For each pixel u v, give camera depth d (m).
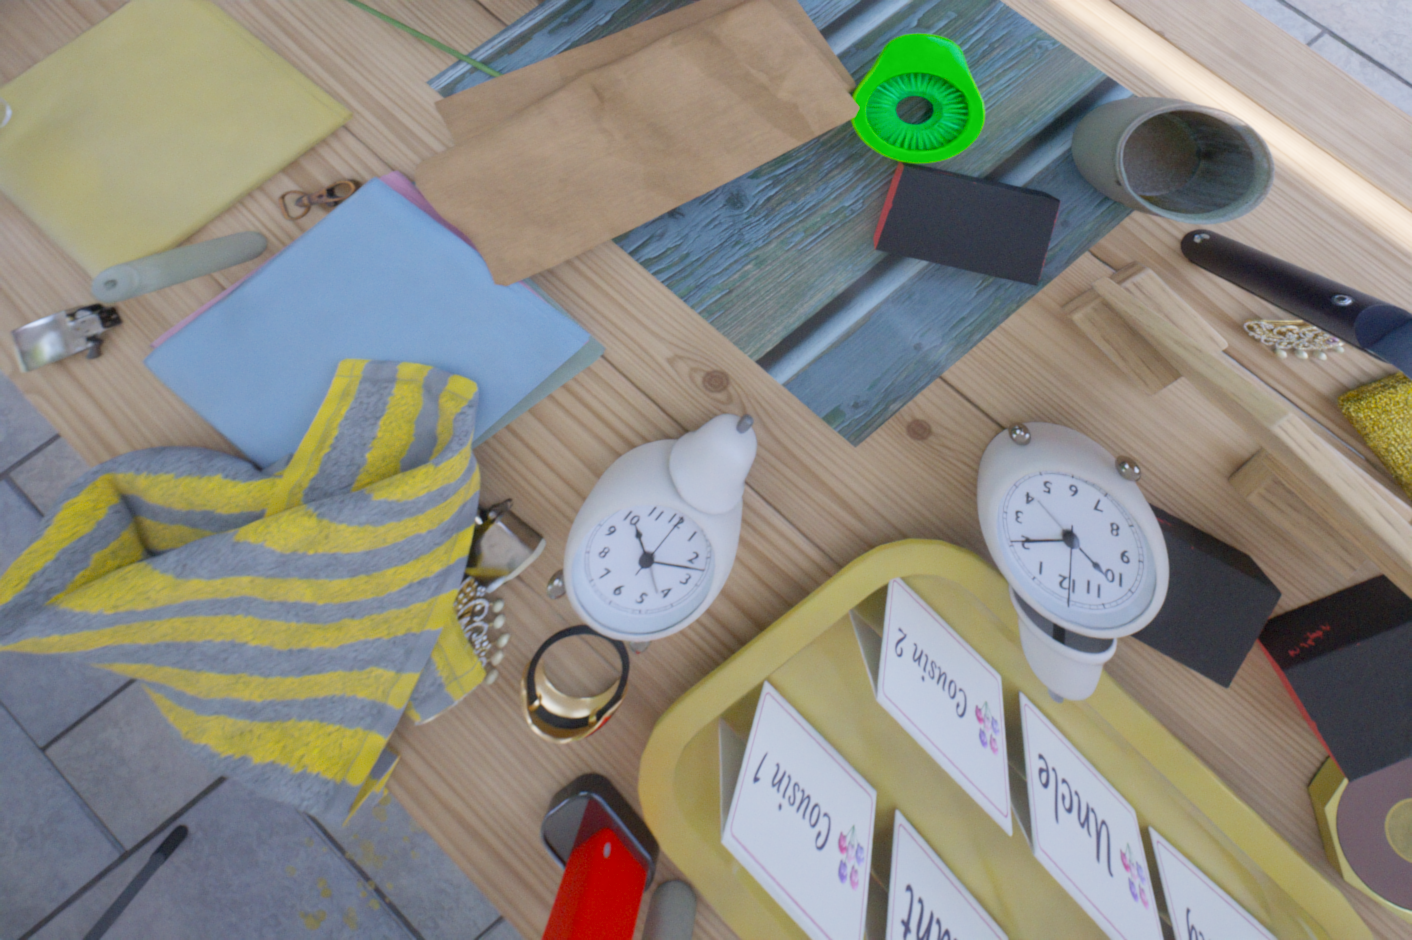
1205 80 0.608
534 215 0.291
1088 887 0.216
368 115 0.323
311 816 0.861
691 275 0.304
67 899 0.844
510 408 0.278
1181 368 0.247
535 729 0.251
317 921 0.832
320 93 0.322
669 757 0.247
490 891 0.254
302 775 0.231
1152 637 0.253
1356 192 0.584
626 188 0.298
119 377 0.297
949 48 0.300
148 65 0.326
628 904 0.237
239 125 0.318
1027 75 0.323
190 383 0.279
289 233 0.311
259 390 0.280
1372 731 0.245
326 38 0.332
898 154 0.288
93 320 0.294
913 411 0.290
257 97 0.321
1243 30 0.618
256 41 0.328
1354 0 1.089
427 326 0.286
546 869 0.255
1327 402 0.289
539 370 0.281
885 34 0.329
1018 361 0.294
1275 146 0.594
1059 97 0.320
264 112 0.320
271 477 0.259
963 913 0.242
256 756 0.233
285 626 0.234
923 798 0.257
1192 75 0.609
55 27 0.335
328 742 0.238
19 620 0.214
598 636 0.265
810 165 0.314
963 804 0.256
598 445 0.289
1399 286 0.300
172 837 0.842
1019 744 0.260
